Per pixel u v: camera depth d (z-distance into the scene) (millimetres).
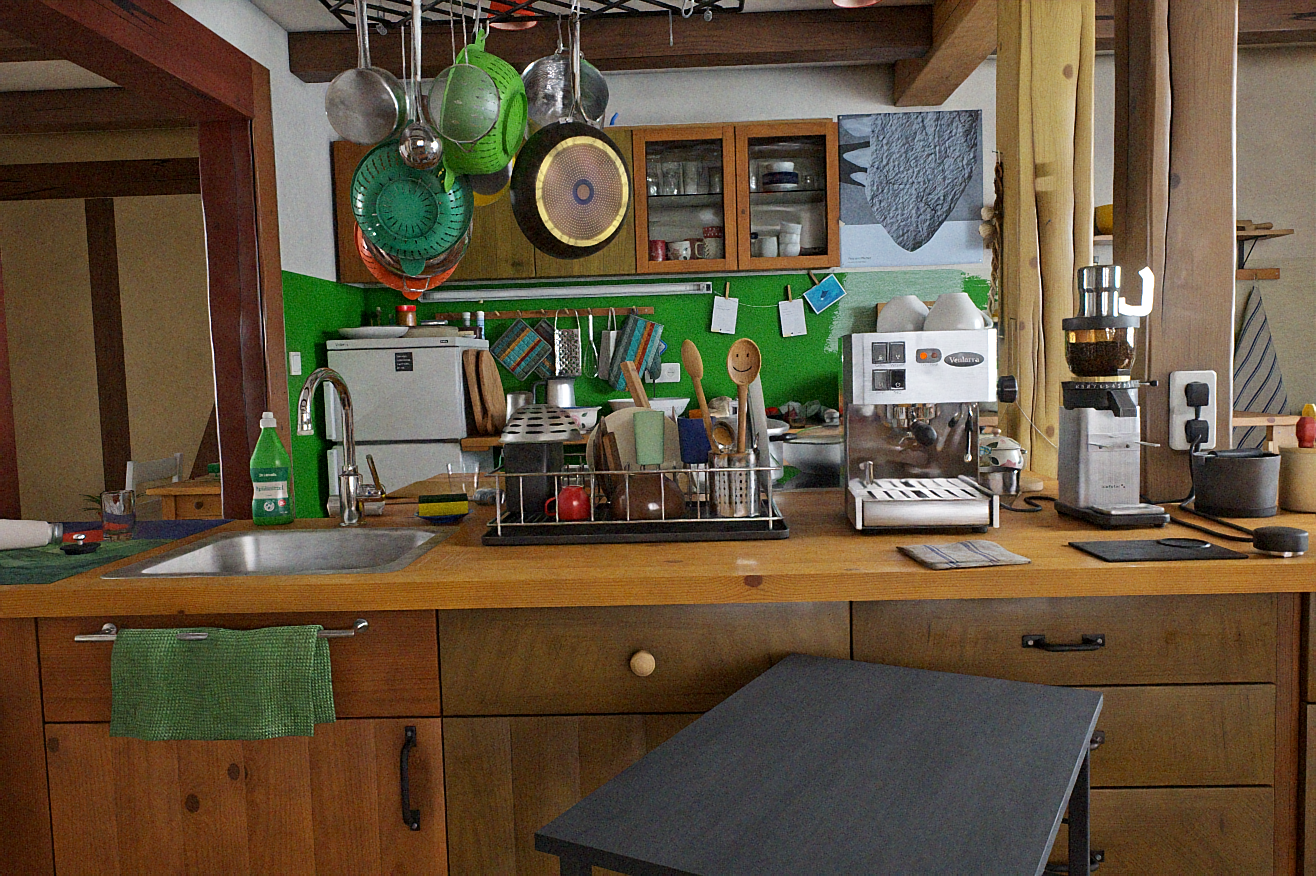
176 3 2802
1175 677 1425
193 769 1490
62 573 1558
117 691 1400
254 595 1435
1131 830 1444
